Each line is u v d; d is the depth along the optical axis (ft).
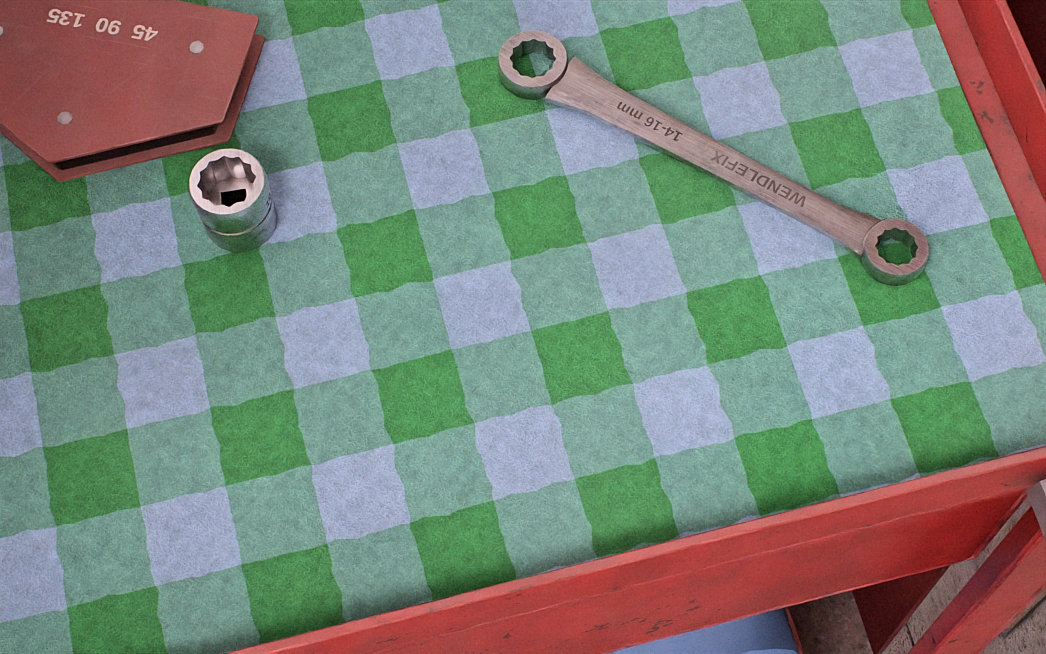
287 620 1.907
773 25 2.225
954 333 2.042
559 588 1.862
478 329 2.054
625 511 1.958
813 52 2.207
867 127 2.160
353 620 1.909
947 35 2.228
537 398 2.017
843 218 2.080
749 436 1.993
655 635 2.652
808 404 2.008
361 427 2.005
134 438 2.004
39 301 2.079
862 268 2.079
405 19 2.237
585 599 1.935
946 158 2.140
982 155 2.141
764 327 2.049
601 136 2.161
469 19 2.236
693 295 2.068
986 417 1.998
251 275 2.089
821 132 2.158
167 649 1.888
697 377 2.024
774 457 1.982
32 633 1.908
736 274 2.079
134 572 1.937
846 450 1.984
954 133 2.154
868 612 4.806
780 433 1.994
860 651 4.872
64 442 2.003
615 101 2.153
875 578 2.680
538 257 2.092
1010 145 2.159
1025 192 2.132
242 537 1.952
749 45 2.213
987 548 3.731
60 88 2.139
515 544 1.944
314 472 1.983
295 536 1.952
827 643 4.883
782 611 4.086
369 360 2.040
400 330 2.055
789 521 1.854
